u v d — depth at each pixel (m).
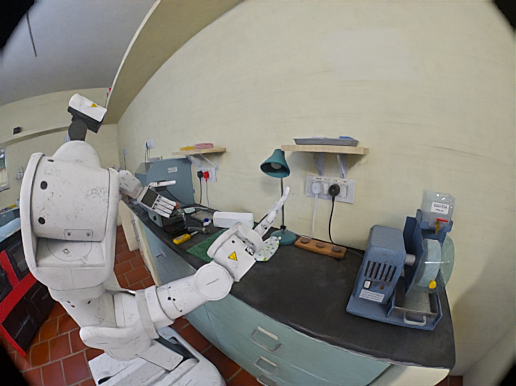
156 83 1.402
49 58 0.697
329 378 0.334
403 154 0.467
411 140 0.438
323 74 0.558
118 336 0.187
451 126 0.331
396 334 0.255
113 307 0.238
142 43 0.827
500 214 0.237
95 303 0.179
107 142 3.037
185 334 0.954
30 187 0.072
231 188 1.001
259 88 0.740
